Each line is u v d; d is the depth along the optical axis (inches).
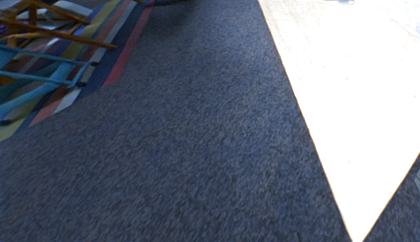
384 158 7.05
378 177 6.67
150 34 64.86
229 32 59.32
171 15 72.76
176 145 35.32
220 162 32.12
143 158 34.40
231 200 28.10
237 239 24.96
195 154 33.65
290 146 32.44
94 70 54.79
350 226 5.87
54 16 76.93
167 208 28.46
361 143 7.53
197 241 25.36
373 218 5.93
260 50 51.25
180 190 29.93
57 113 44.94
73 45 66.55
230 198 28.29
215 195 28.82
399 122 7.91
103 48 62.53
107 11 83.63
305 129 34.19
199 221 26.84
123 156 35.18
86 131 40.21
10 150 39.40
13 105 42.57
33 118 44.82
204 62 50.84
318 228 24.67
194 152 33.93
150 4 82.76
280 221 25.67
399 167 6.79
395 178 6.58
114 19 76.95
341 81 9.76
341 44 11.72
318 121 8.41
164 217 27.72
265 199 27.63
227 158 32.43
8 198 32.60
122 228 27.46
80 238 27.29
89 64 54.49
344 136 7.81
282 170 30.00
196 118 38.86
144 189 30.73
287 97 39.51
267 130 35.01
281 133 34.26
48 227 28.78
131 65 54.15
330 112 8.64
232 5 71.86
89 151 36.83
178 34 62.48
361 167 6.95
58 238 27.64
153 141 36.51
